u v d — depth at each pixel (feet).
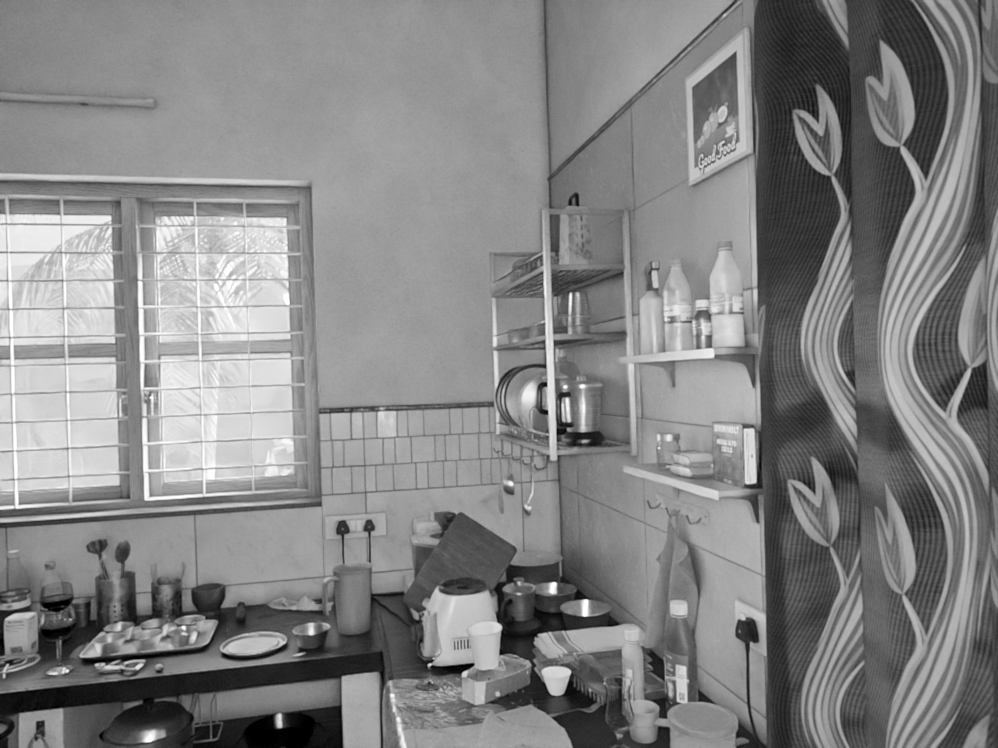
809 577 4.077
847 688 4.035
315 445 9.429
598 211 7.169
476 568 7.657
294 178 9.107
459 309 9.527
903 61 3.301
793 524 4.098
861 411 3.628
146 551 8.679
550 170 9.785
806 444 4.065
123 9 8.714
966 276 3.237
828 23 3.996
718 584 5.764
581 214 7.160
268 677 7.036
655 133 6.603
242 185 9.242
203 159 8.885
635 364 7.195
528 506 7.717
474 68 9.603
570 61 8.866
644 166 6.852
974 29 3.177
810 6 4.005
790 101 4.039
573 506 9.203
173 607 8.380
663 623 6.375
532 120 9.762
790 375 4.083
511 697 6.110
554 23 9.422
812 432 4.058
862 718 3.984
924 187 3.285
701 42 5.757
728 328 5.015
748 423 5.278
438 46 9.506
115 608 8.132
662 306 6.202
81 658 7.340
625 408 7.475
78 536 8.527
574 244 7.347
